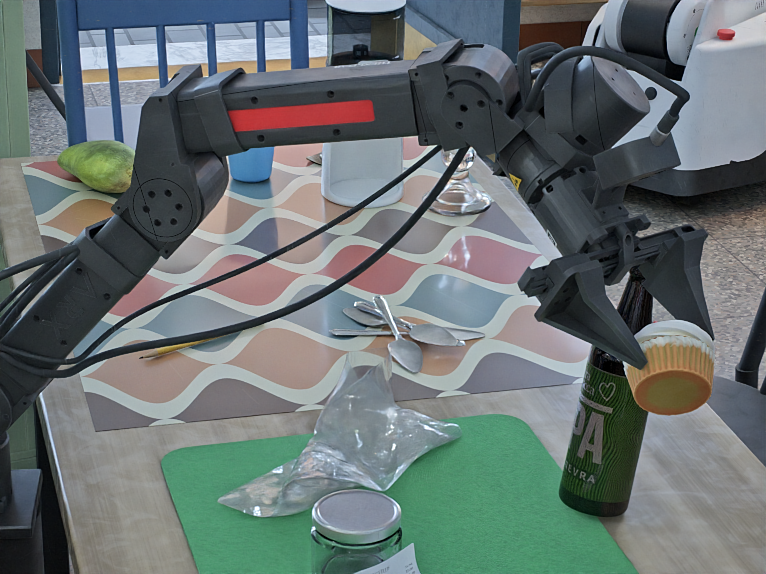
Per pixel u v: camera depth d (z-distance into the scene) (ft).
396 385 6.055
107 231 5.030
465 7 15.533
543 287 4.499
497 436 5.735
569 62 4.667
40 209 7.395
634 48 14.420
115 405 5.887
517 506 5.353
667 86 4.350
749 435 7.931
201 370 6.125
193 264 6.925
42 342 5.199
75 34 9.320
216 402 5.920
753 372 8.471
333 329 6.398
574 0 16.113
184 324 6.446
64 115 15.780
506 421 5.826
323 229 5.147
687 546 5.194
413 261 6.994
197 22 9.471
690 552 5.166
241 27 18.881
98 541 5.154
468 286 6.793
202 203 4.922
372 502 4.978
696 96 14.127
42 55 16.942
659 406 4.568
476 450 5.651
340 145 7.613
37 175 7.741
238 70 4.921
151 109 4.810
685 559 5.133
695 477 5.550
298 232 7.232
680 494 5.456
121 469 5.521
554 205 4.650
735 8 14.686
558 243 4.666
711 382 4.518
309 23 19.067
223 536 5.171
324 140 4.803
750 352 8.447
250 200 7.532
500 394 6.017
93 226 5.084
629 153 4.423
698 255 4.679
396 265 6.956
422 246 7.130
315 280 6.814
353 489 5.034
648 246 4.711
